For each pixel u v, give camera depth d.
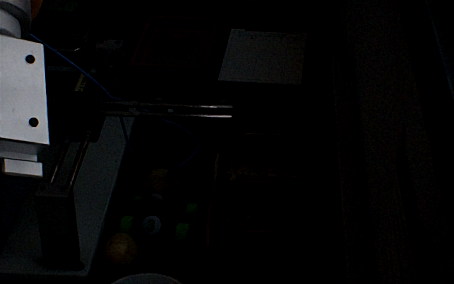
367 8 1.175
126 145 1.342
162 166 1.311
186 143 1.363
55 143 1.336
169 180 1.143
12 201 0.576
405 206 0.762
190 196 1.250
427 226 0.661
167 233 1.143
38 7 0.687
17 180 0.582
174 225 1.150
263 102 1.360
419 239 0.684
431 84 0.677
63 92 1.190
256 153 1.274
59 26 1.597
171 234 1.149
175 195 1.150
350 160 1.148
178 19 1.758
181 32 1.762
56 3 1.674
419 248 0.683
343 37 1.593
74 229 1.079
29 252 1.128
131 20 1.814
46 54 1.526
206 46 1.712
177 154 1.337
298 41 1.727
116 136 1.353
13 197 0.577
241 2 1.870
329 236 1.177
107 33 1.740
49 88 1.346
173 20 1.760
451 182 0.588
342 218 1.052
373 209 1.019
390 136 0.891
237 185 1.163
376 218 0.987
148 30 1.725
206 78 1.614
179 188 1.154
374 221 1.005
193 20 1.755
